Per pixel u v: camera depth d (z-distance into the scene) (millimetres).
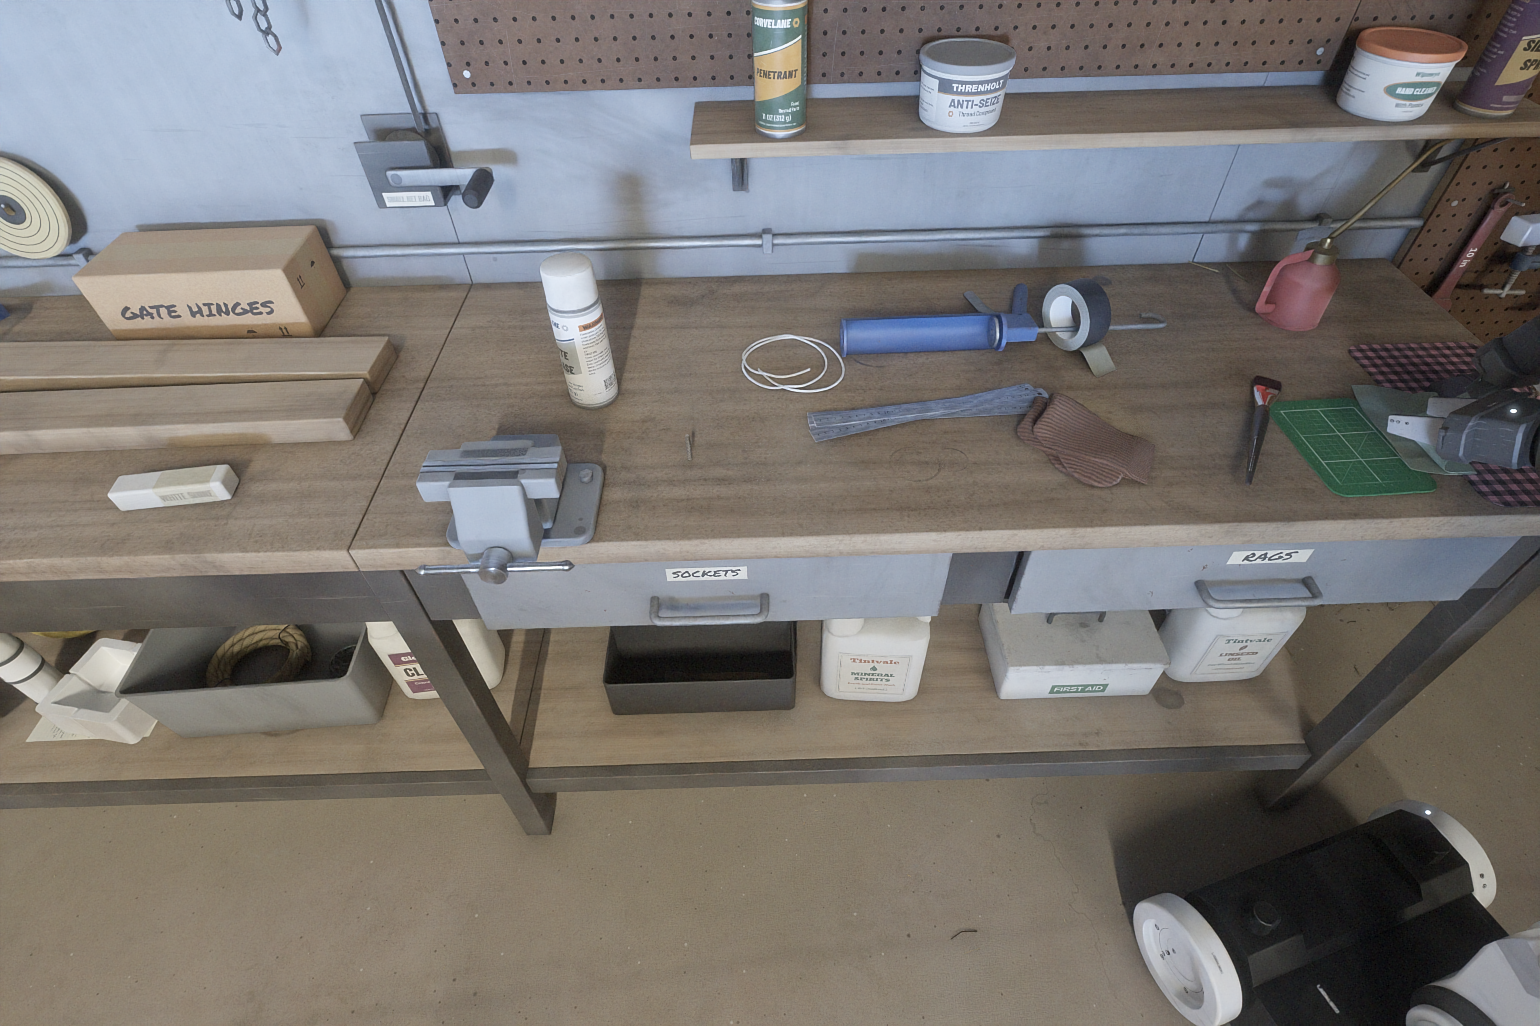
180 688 1512
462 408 1075
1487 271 1313
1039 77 1078
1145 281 1275
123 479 943
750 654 1601
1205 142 1015
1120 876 1509
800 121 1007
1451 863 1312
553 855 1556
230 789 1432
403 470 990
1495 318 1382
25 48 1044
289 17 1026
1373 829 1372
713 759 1455
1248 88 1109
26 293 1304
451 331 1209
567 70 1057
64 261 1246
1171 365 1115
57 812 1634
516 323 1221
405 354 1168
